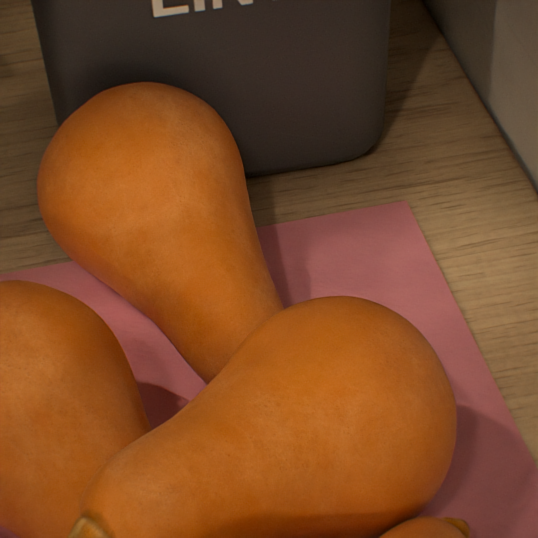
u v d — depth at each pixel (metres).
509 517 0.445
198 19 0.518
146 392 0.490
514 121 0.579
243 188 0.503
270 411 0.390
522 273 0.526
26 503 0.411
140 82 0.510
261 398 0.392
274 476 0.383
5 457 0.410
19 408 0.408
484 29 0.594
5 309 0.419
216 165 0.492
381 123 0.576
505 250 0.536
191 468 0.372
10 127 0.606
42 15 0.517
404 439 0.402
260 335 0.417
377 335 0.409
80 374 0.416
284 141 0.560
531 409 0.478
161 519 0.364
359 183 0.568
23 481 0.410
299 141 0.562
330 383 0.397
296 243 0.542
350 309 0.416
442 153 0.580
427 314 0.511
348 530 0.408
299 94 0.547
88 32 0.514
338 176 0.572
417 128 0.592
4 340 0.413
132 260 0.484
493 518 0.445
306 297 0.520
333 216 0.552
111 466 0.371
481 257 0.534
